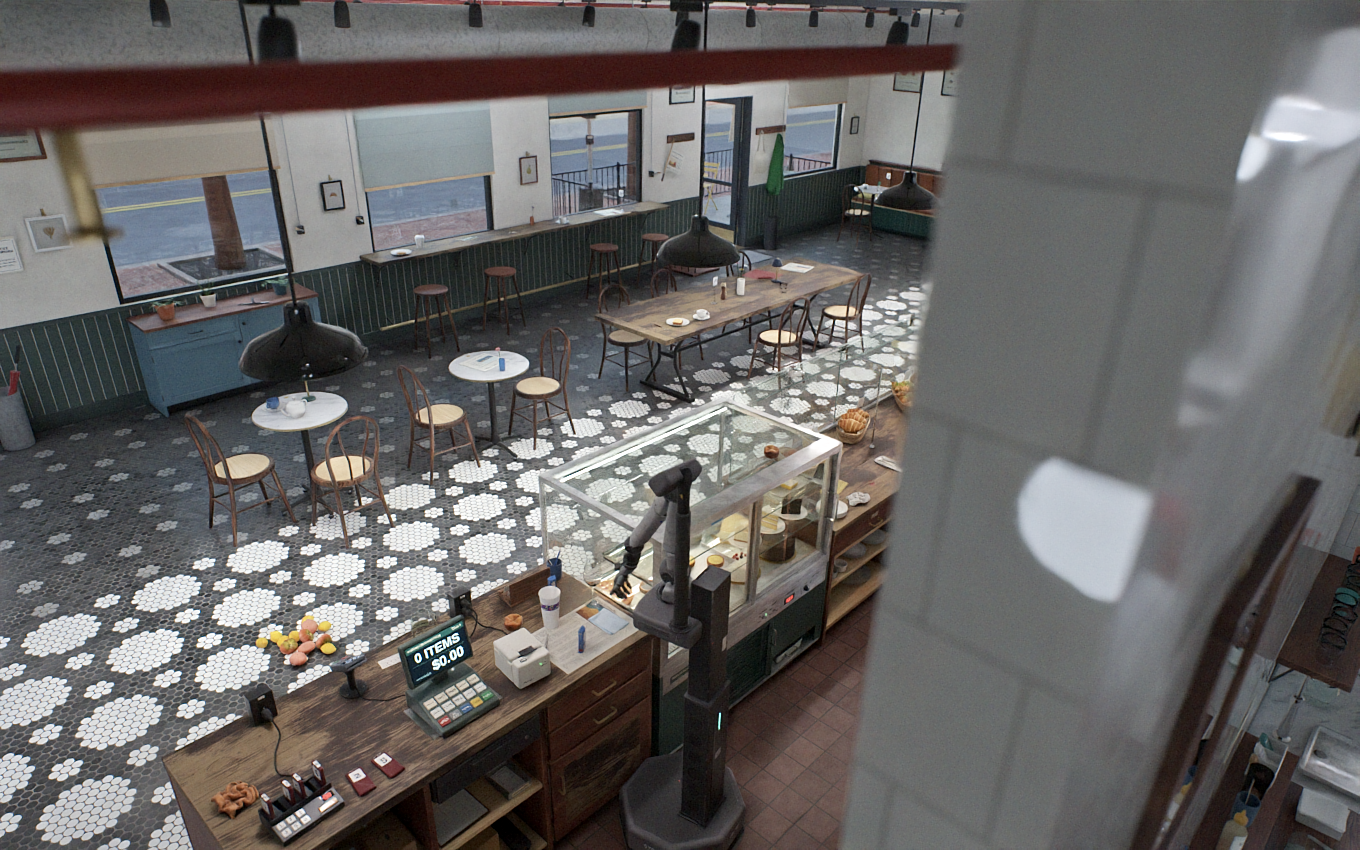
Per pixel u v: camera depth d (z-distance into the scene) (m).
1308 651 3.037
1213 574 0.817
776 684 4.773
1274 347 0.637
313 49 4.523
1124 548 0.494
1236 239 0.428
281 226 2.491
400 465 6.858
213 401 7.816
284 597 5.332
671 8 2.109
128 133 6.961
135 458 6.840
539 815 3.675
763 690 4.728
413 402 7.913
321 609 5.239
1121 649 0.569
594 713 3.611
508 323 9.481
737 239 13.215
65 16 3.768
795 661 4.944
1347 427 1.667
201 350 7.530
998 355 0.510
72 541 5.801
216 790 2.921
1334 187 0.601
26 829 3.826
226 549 5.768
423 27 4.915
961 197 0.495
